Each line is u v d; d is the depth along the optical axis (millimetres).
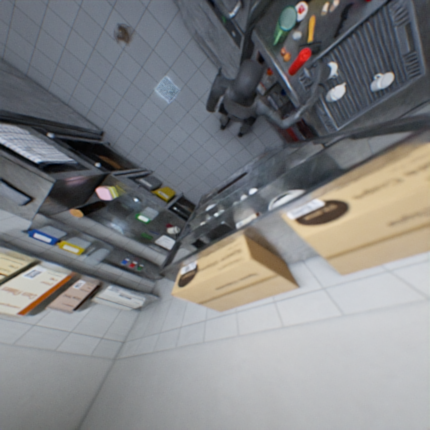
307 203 459
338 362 369
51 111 1286
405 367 308
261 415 380
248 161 1990
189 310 867
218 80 770
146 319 1092
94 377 851
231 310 682
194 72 1467
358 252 391
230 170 2071
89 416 730
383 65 867
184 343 704
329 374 363
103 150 1811
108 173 1346
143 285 1421
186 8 1005
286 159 934
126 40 1346
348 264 424
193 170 2082
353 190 380
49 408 700
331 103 988
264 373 441
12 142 833
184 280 584
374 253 392
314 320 459
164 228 1715
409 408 274
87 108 1667
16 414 643
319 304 484
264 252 551
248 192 1084
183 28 1297
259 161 1509
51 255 1110
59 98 1617
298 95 951
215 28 944
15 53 1413
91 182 1268
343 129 1078
